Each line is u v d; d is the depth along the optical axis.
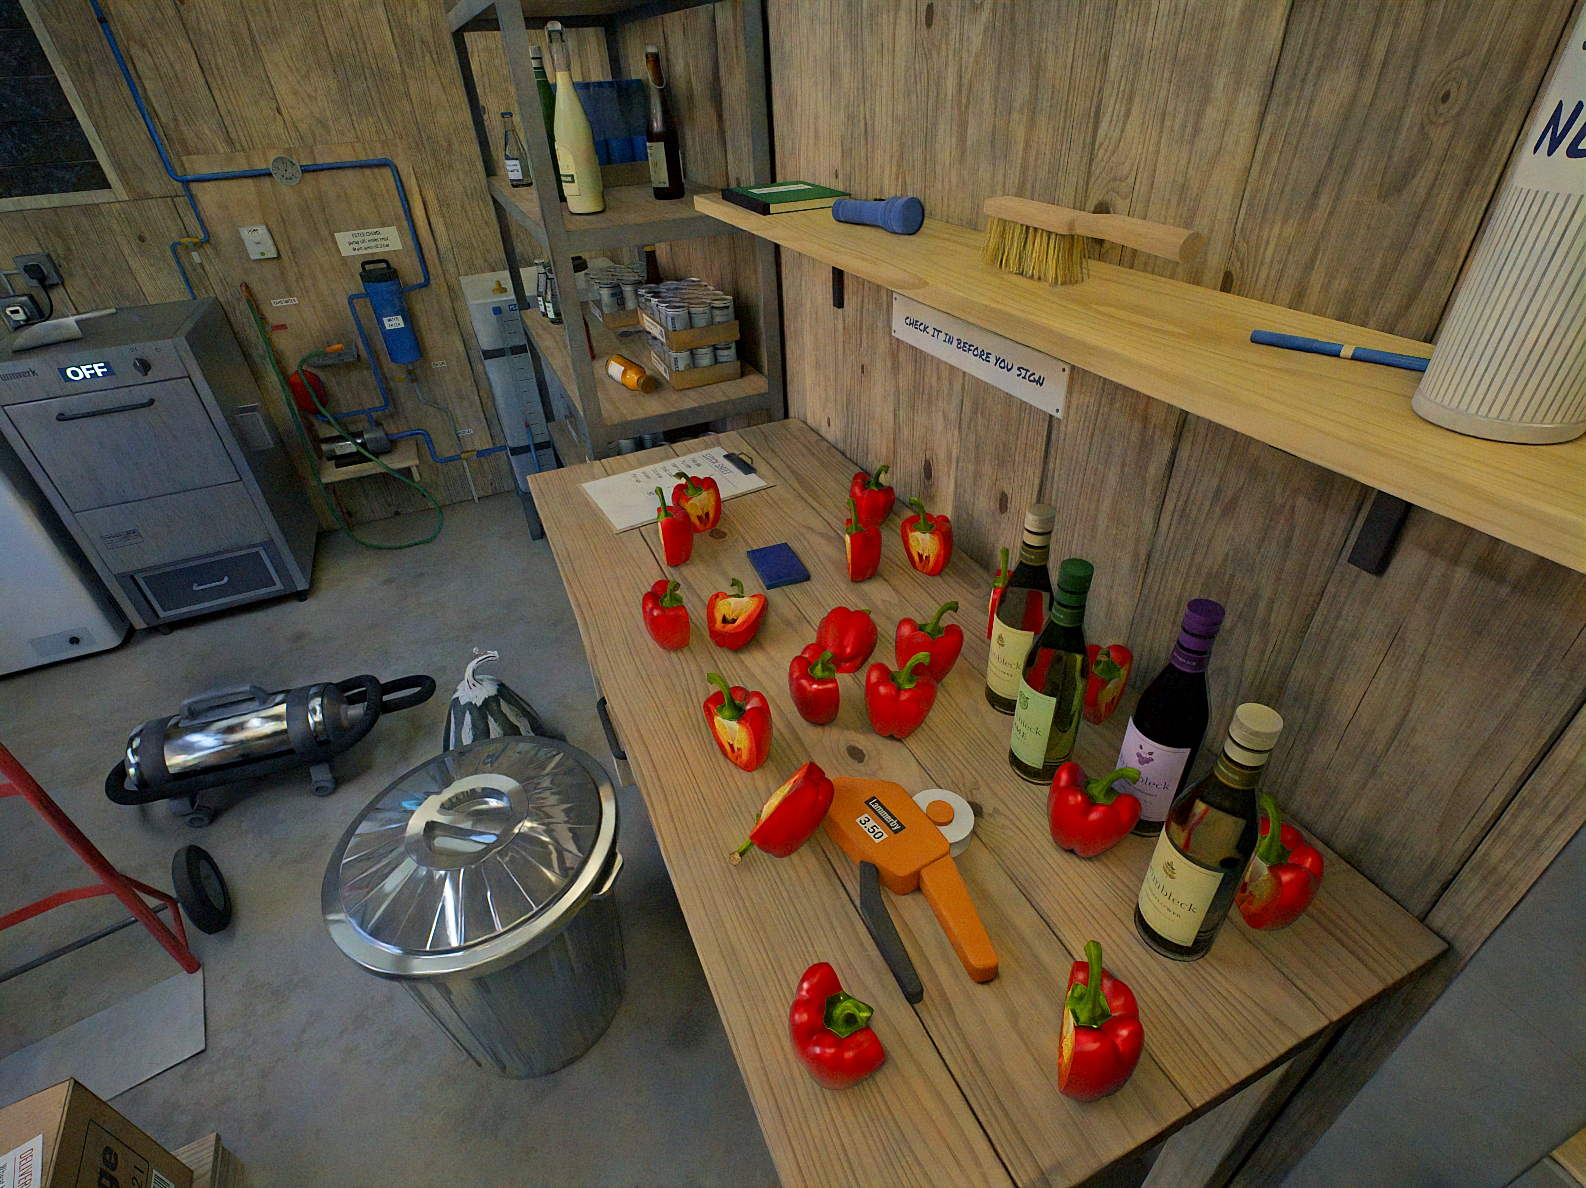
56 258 2.430
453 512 3.274
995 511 1.147
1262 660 0.786
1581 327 0.393
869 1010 0.533
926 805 0.785
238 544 2.536
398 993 1.561
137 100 2.299
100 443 2.245
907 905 0.726
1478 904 0.654
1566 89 0.369
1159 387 0.568
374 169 2.628
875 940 0.702
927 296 0.810
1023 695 0.788
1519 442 0.429
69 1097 1.012
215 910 1.631
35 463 2.208
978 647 1.032
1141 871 0.743
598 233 1.439
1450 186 0.538
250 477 2.451
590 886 1.187
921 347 1.207
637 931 1.648
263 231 2.558
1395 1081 0.234
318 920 1.706
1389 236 0.581
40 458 2.205
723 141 1.724
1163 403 0.813
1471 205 0.530
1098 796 0.725
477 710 1.840
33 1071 1.462
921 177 1.092
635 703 0.974
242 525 2.512
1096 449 0.921
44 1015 1.559
